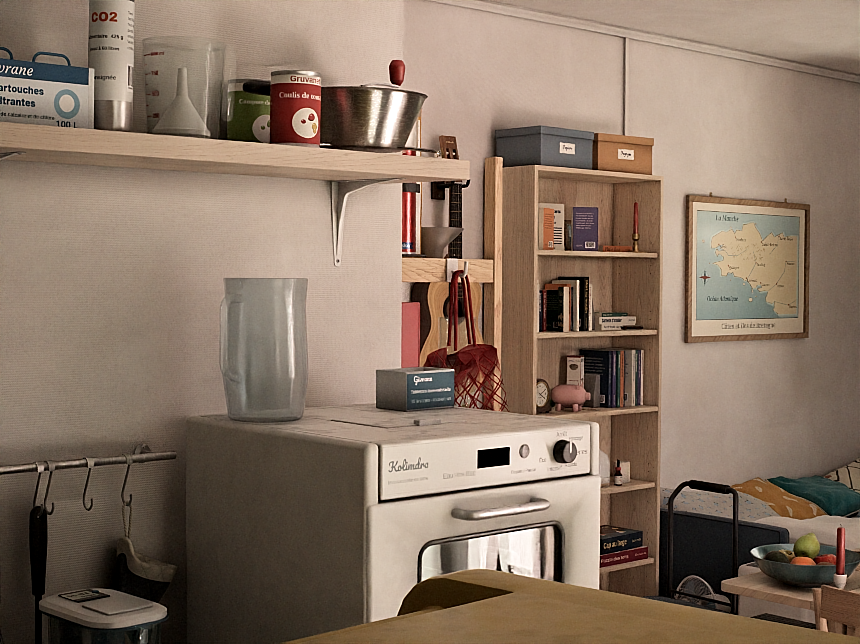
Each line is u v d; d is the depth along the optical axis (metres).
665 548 5.613
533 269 5.069
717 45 6.168
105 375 1.929
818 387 6.853
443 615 1.027
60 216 1.877
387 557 1.628
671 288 6.055
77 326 1.898
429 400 2.050
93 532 1.923
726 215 6.295
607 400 5.498
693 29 5.783
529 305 5.089
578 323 5.397
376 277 2.251
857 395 7.098
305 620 1.711
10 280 1.831
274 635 1.766
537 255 5.297
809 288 6.775
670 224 6.038
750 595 3.555
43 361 1.866
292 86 1.881
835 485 6.499
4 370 1.829
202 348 2.034
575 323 5.396
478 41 5.242
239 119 1.984
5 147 1.595
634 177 5.429
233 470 1.835
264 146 1.831
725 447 6.351
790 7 5.293
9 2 1.818
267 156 1.835
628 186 5.672
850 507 6.329
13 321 1.836
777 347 6.606
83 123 1.723
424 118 5.072
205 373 2.039
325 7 2.166
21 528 1.851
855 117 7.016
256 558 1.795
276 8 2.104
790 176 6.641
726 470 6.361
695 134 6.139
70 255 1.888
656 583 5.592
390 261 2.269
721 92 6.259
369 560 1.613
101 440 1.928
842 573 3.414
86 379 1.910
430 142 5.094
